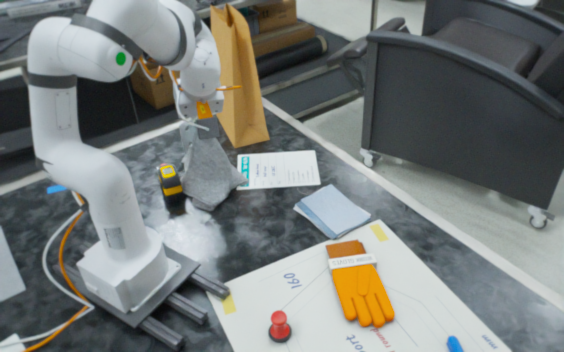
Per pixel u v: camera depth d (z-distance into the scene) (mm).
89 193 780
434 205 2374
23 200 1196
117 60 709
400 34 2106
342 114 3077
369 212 1125
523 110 1973
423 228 1079
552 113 1883
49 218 1141
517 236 2193
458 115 2153
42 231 1107
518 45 2333
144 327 883
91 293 925
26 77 2647
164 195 1196
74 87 820
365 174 1239
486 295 931
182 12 846
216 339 872
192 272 962
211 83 939
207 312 894
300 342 859
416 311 903
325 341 859
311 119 3041
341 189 1194
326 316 900
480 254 1014
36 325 906
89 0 2406
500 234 2206
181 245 1059
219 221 1116
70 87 794
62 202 1186
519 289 940
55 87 775
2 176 2122
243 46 1215
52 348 867
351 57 2412
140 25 741
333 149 1330
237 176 1232
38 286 980
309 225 1097
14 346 872
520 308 905
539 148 2018
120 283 848
